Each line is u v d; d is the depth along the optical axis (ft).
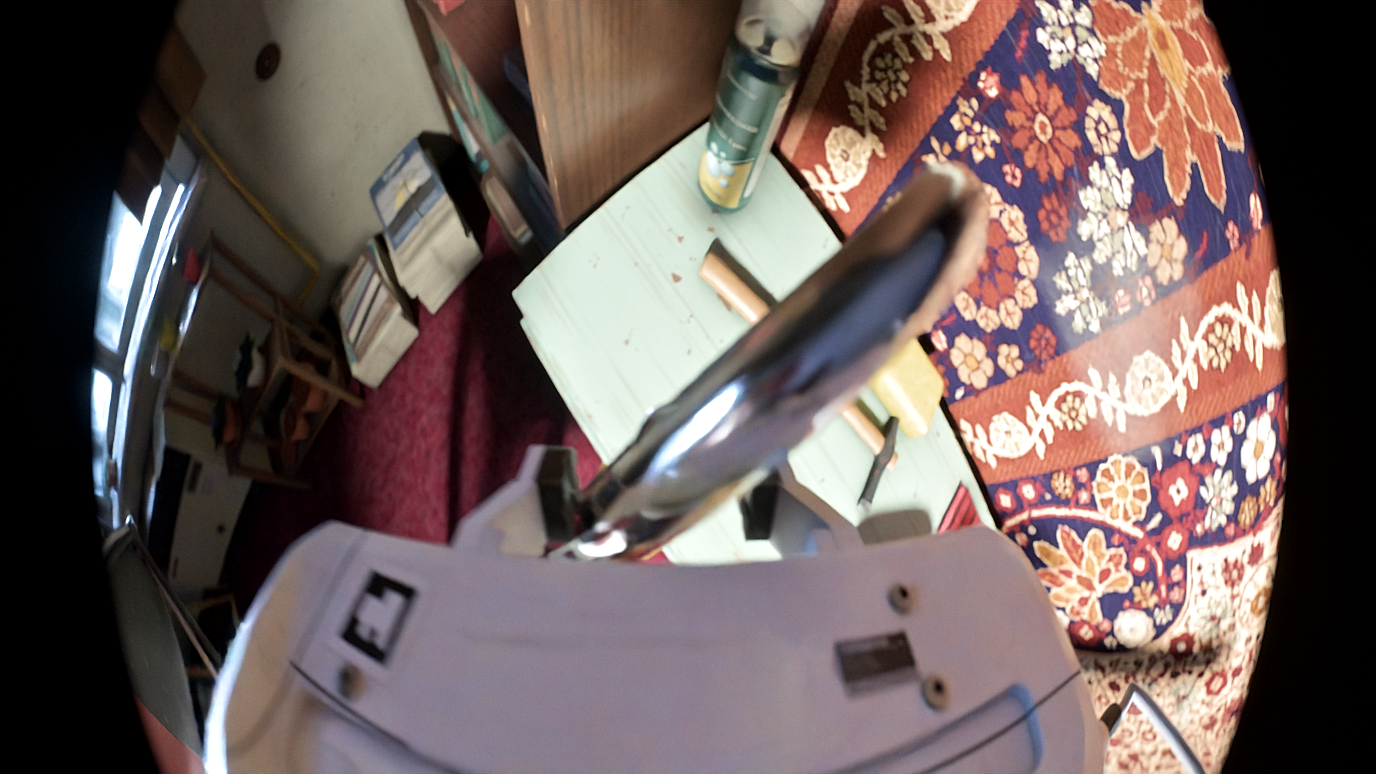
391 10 1.821
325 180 2.251
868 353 0.221
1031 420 1.119
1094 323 0.706
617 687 0.173
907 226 0.206
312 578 0.168
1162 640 0.537
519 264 3.883
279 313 2.020
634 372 1.217
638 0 0.854
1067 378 0.888
